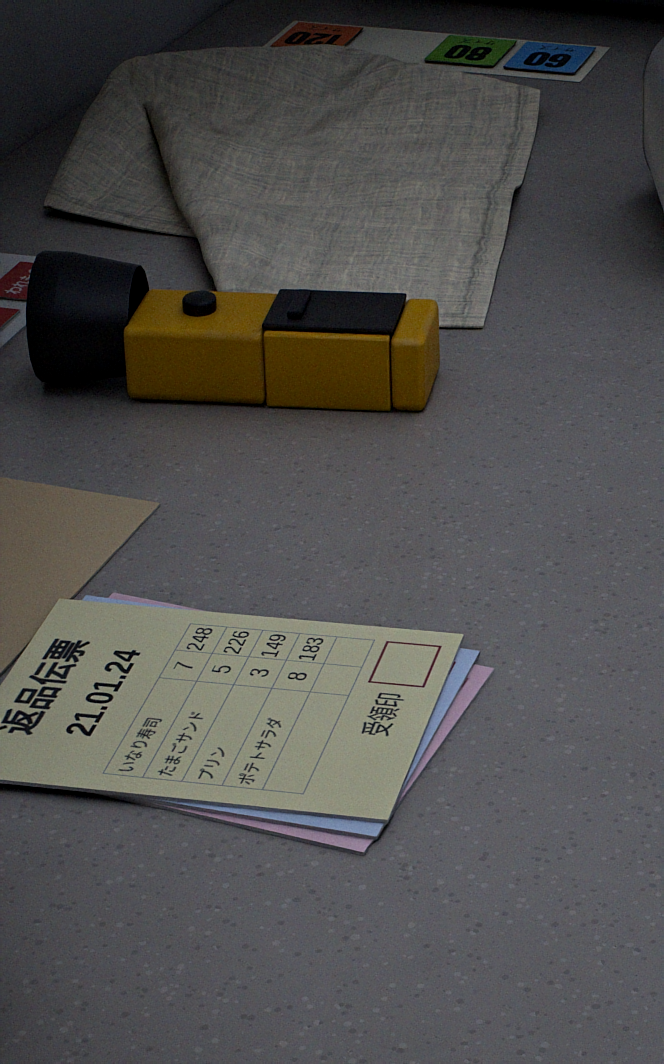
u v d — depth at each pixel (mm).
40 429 1028
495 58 1388
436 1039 701
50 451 1011
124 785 805
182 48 1427
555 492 968
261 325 1034
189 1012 715
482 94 1315
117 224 1210
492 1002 714
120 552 940
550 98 1338
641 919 744
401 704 839
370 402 1030
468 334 1092
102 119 1263
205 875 769
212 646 874
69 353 1043
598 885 758
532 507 959
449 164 1258
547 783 804
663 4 1430
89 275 1042
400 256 1157
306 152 1249
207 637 879
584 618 889
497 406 1032
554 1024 705
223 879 767
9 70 1291
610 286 1130
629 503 959
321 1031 706
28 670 865
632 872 763
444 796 800
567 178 1241
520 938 738
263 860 775
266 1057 697
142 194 1232
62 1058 700
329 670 859
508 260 1158
